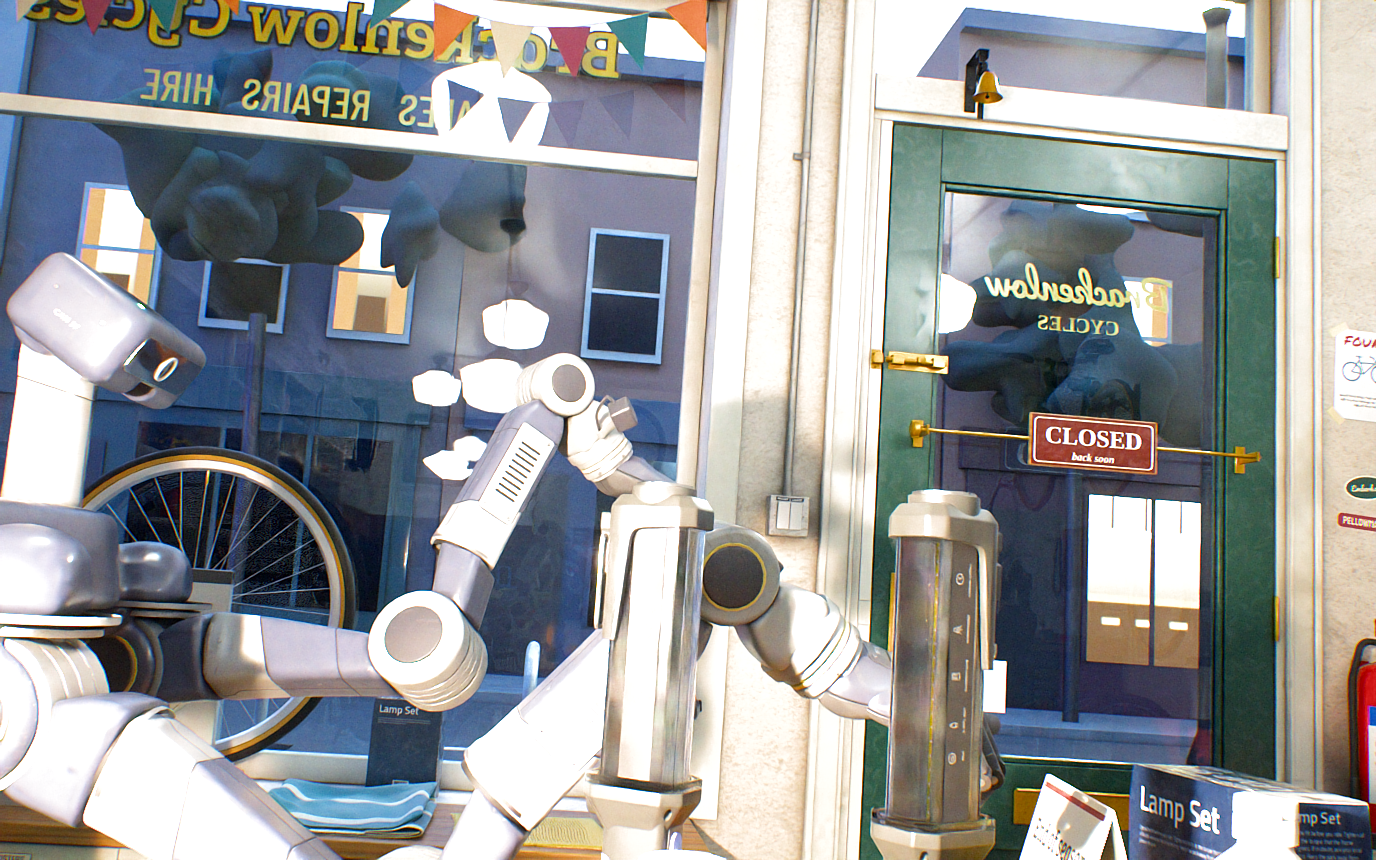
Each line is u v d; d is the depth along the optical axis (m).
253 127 2.948
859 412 2.809
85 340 0.977
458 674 1.158
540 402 1.279
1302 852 0.761
